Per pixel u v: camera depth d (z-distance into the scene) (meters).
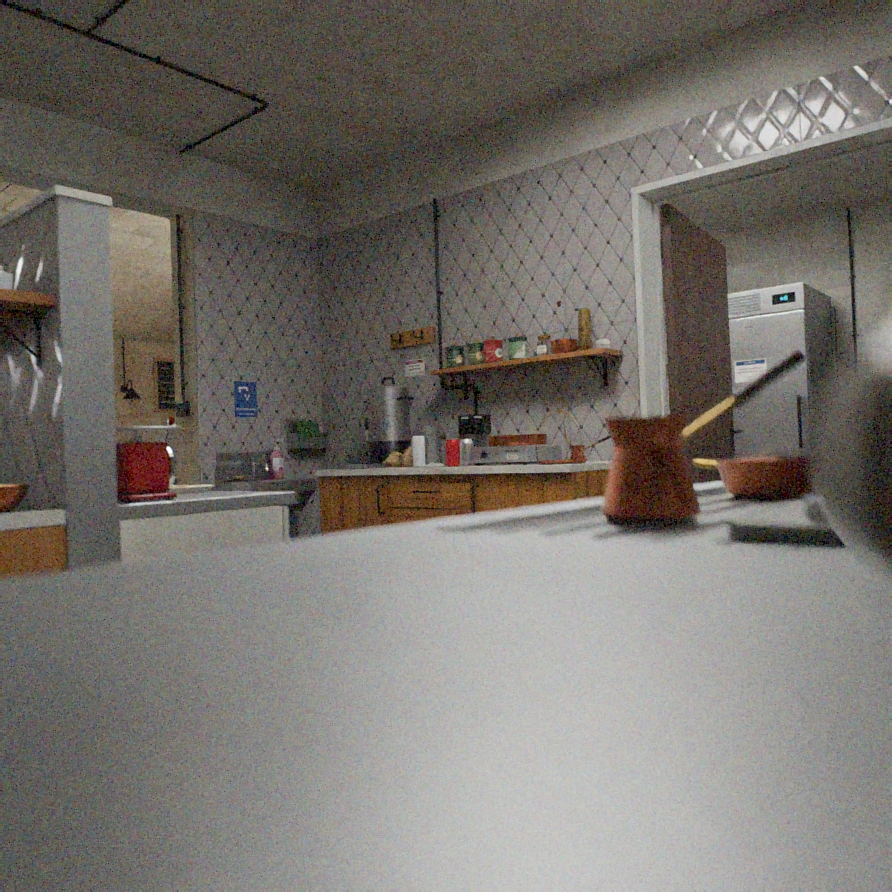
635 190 3.289
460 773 0.139
